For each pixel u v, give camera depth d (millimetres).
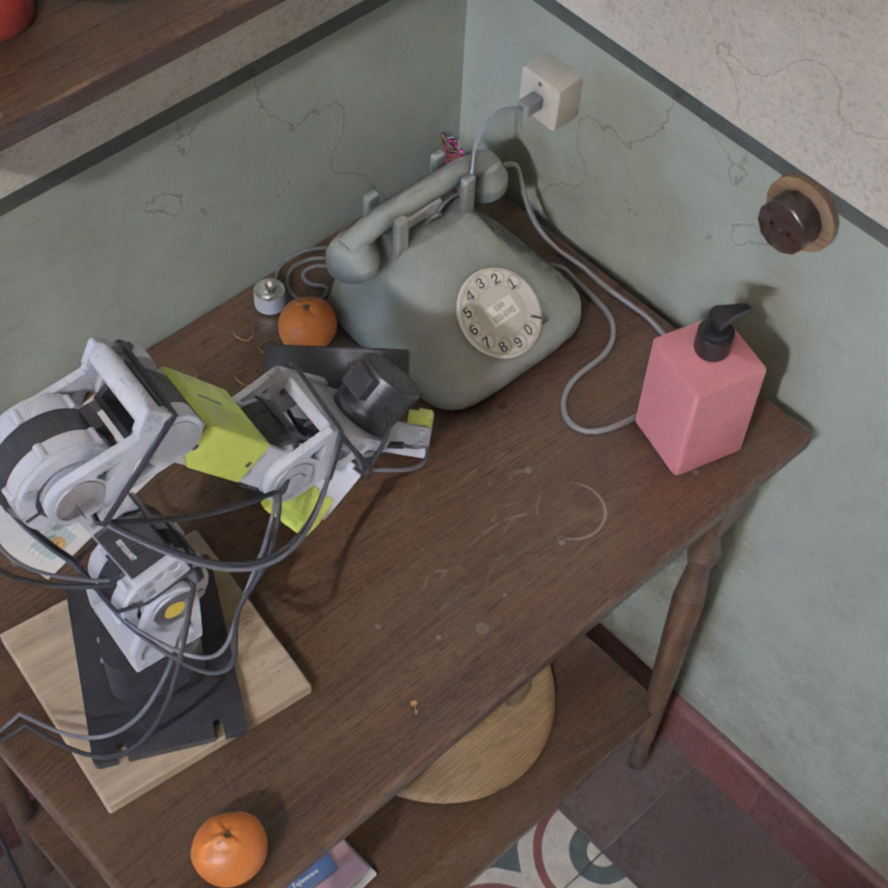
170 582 1216
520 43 1602
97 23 1105
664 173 1544
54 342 1503
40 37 1093
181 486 1486
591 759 1986
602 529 1480
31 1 1094
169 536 1244
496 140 1727
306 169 1613
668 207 1568
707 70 1422
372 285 1562
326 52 1520
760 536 1769
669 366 1443
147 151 1428
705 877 2082
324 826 1296
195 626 1283
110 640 1295
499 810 1941
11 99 1056
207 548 1429
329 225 1705
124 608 1216
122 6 1117
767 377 1600
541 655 1398
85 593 1386
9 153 1312
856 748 1867
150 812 1296
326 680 1374
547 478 1511
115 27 1104
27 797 1871
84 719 1325
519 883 2065
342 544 1457
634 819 2124
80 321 1510
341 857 1878
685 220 1560
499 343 1545
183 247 1550
